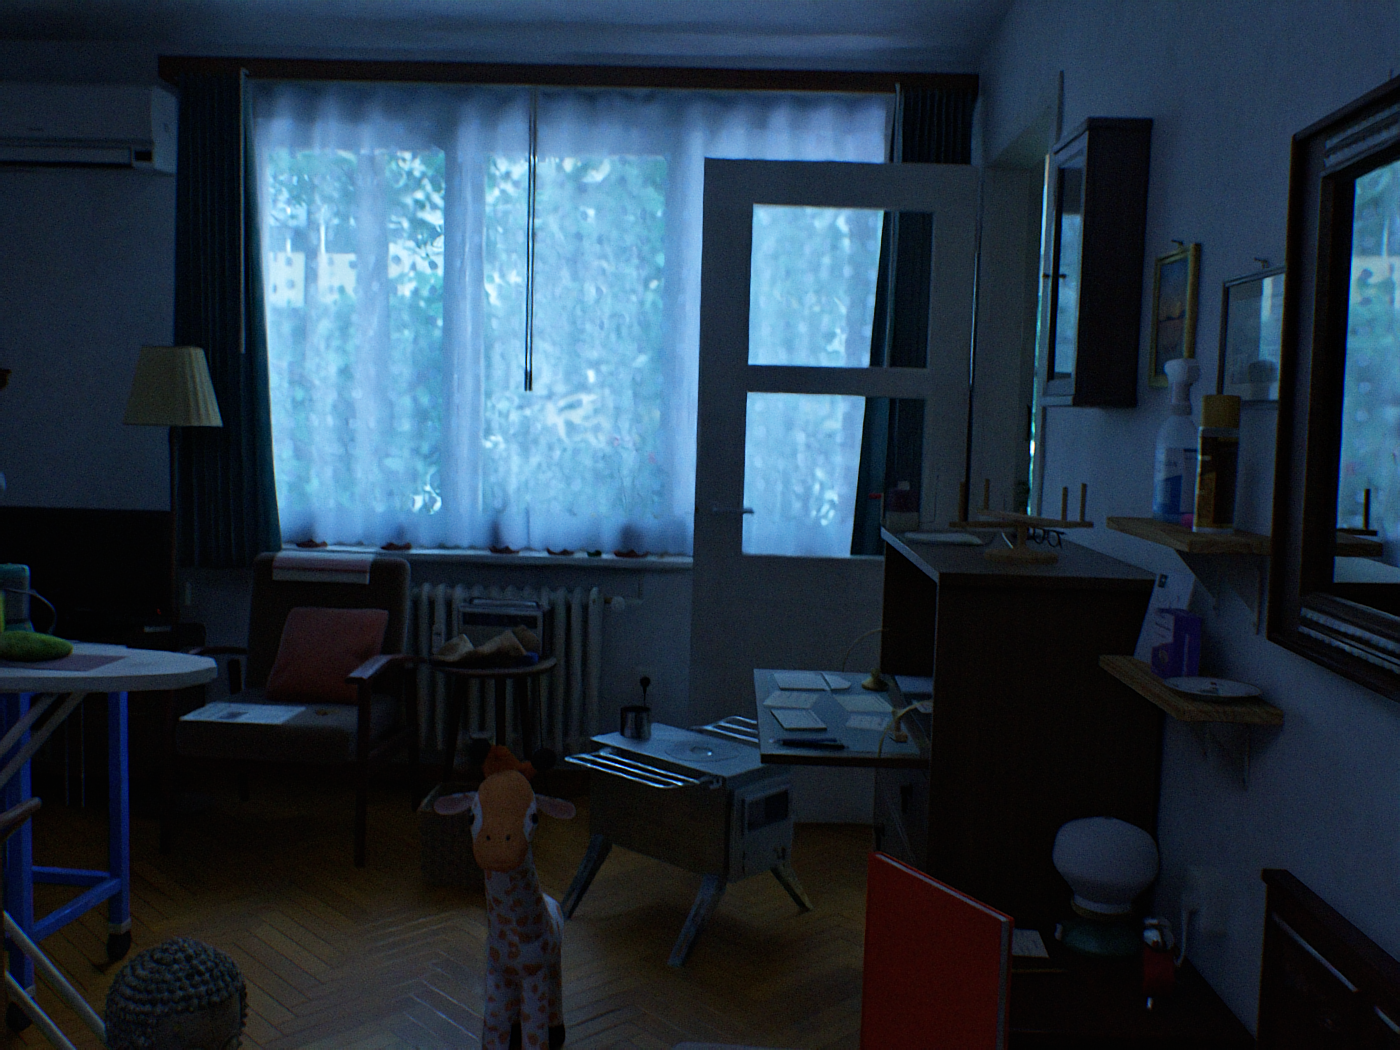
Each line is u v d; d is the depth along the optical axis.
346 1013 2.892
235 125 4.243
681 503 4.422
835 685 2.932
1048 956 2.097
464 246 4.364
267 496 4.370
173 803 4.235
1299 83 1.844
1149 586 2.250
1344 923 1.568
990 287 4.154
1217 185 2.148
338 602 4.250
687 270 4.355
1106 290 2.525
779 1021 2.913
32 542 4.400
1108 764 2.312
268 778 4.667
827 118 4.285
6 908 3.159
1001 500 4.222
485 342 4.414
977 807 2.325
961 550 2.642
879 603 4.231
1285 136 1.886
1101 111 2.855
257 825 4.149
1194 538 1.816
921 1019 1.532
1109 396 2.537
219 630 4.683
